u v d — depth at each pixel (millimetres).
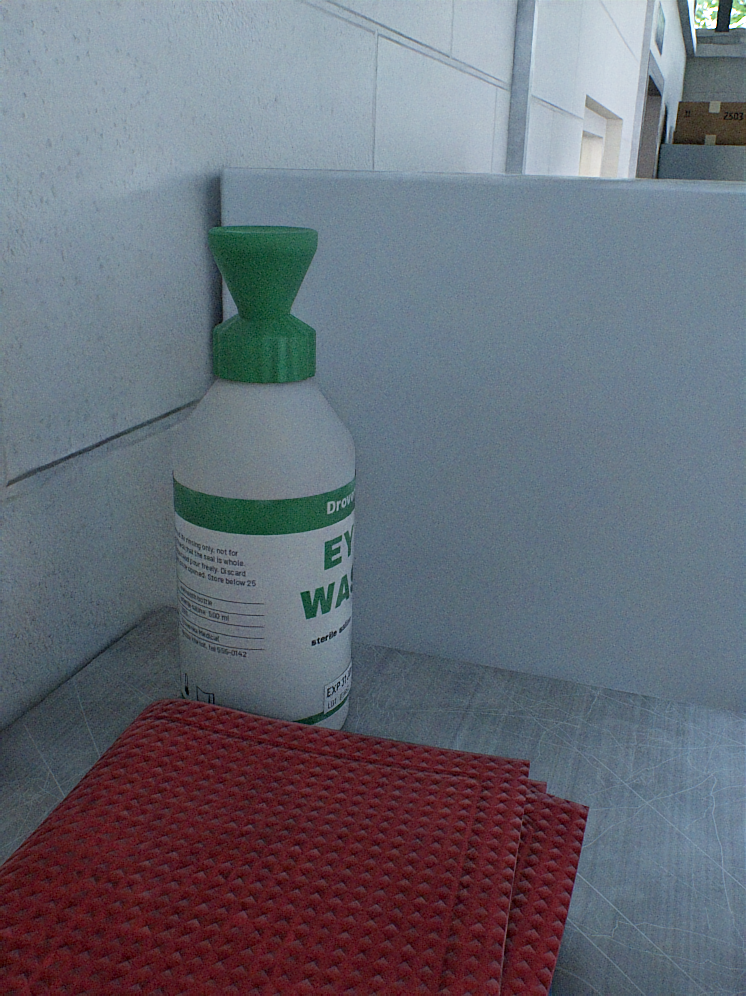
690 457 457
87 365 423
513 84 1195
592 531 483
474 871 275
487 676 445
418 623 531
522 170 1222
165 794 306
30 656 411
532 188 444
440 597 522
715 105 4579
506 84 1168
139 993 232
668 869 325
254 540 344
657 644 490
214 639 361
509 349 469
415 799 307
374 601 535
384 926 255
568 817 304
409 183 461
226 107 512
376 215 471
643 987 277
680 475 461
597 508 479
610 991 276
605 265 444
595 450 471
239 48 517
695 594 476
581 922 301
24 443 389
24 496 393
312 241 339
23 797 351
